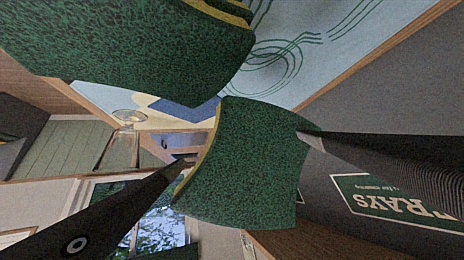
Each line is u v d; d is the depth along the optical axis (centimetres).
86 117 158.1
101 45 5.2
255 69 24.8
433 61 19.7
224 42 5.6
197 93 8.6
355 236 30.4
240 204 6.6
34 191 113.3
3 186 111.1
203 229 123.1
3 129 111.6
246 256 104.9
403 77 22.6
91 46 5.2
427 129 20.5
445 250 19.5
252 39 5.6
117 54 5.6
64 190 117.8
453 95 18.4
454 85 18.3
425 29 20.3
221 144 6.8
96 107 30.1
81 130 148.8
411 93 21.8
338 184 33.4
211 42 5.5
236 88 29.5
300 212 46.0
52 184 118.4
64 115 154.0
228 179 6.7
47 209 109.0
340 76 30.0
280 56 22.6
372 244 27.2
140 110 33.2
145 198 5.2
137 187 5.3
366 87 27.3
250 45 5.9
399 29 20.5
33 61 5.5
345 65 26.7
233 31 5.3
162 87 7.8
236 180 6.7
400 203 23.5
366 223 28.4
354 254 24.9
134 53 5.6
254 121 7.5
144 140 54.9
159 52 5.7
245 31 5.6
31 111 131.9
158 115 36.7
